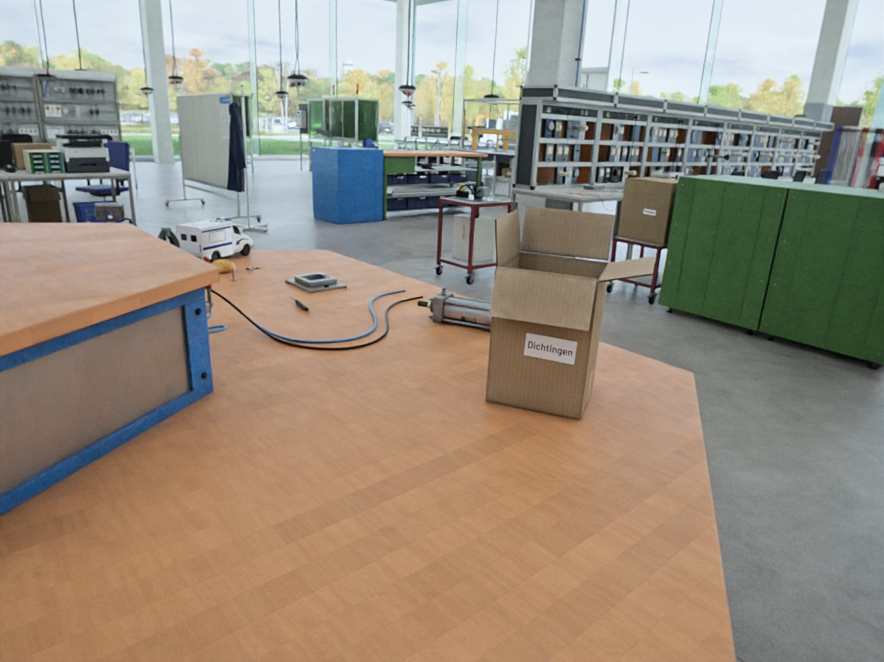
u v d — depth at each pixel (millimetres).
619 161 7559
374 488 801
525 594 628
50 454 768
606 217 1070
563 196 5949
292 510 748
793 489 2433
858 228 3679
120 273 930
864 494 2414
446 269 5931
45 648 533
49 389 754
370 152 8256
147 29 16458
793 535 2145
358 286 1782
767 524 2203
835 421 3051
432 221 8851
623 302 5057
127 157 7384
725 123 8584
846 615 1779
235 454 866
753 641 1677
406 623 585
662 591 639
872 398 3350
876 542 2118
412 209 9115
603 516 763
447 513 756
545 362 1008
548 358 1002
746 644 1666
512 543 706
